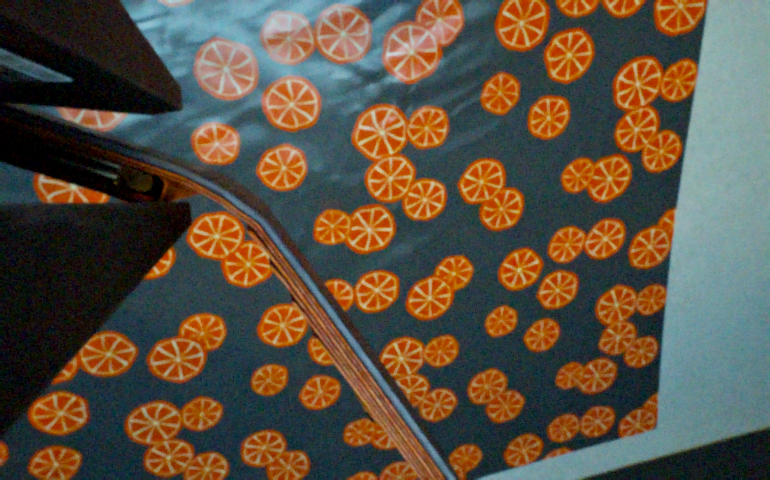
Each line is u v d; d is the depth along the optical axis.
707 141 0.644
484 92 0.564
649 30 0.581
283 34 0.503
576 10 0.556
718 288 0.725
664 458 0.809
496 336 0.673
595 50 0.575
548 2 0.547
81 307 0.090
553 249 0.648
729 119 0.641
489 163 0.592
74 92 0.124
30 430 0.581
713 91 0.623
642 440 0.792
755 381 0.800
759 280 0.736
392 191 0.578
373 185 0.571
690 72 0.608
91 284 0.094
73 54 0.095
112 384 0.583
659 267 0.692
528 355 0.694
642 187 0.646
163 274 0.555
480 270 0.636
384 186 0.574
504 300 0.658
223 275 0.569
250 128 0.525
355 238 0.587
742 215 0.693
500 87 0.566
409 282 0.621
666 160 0.640
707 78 0.616
